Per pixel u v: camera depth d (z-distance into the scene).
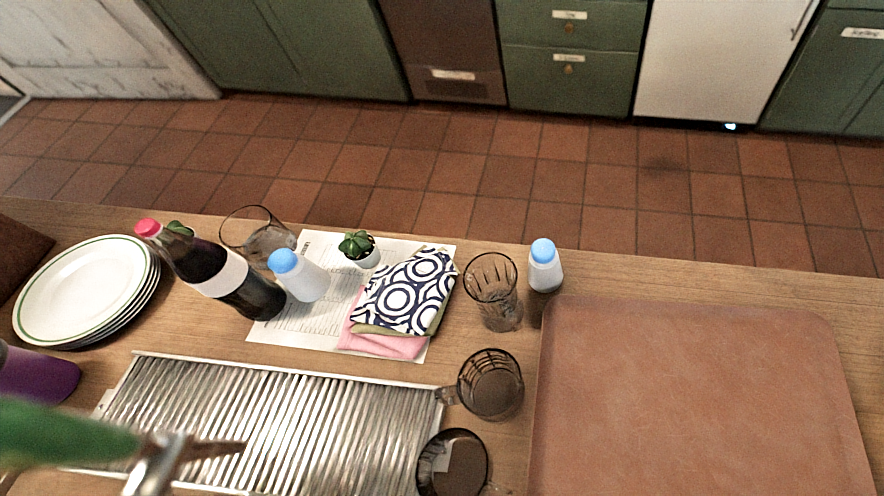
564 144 2.145
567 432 0.629
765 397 0.653
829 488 0.589
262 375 0.664
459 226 1.890
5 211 0.853
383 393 0.649
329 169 2.069
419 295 0.723
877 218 1.896
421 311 0.702
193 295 0.753
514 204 1.951
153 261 0.753
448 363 0.687
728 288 0.753
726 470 0.602
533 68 1.921
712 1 1.596
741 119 2.058
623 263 0.781
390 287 0.733
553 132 2.190
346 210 1.940
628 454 0.613
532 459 0.599
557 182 2.017
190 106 2.312
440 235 1.865
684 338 0.702
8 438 0.203
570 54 1.838
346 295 0.751
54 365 0.641
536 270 0.696
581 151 2.119
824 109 1.932
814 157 2.088
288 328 0.720
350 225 1.896
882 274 1.751
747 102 1.969
